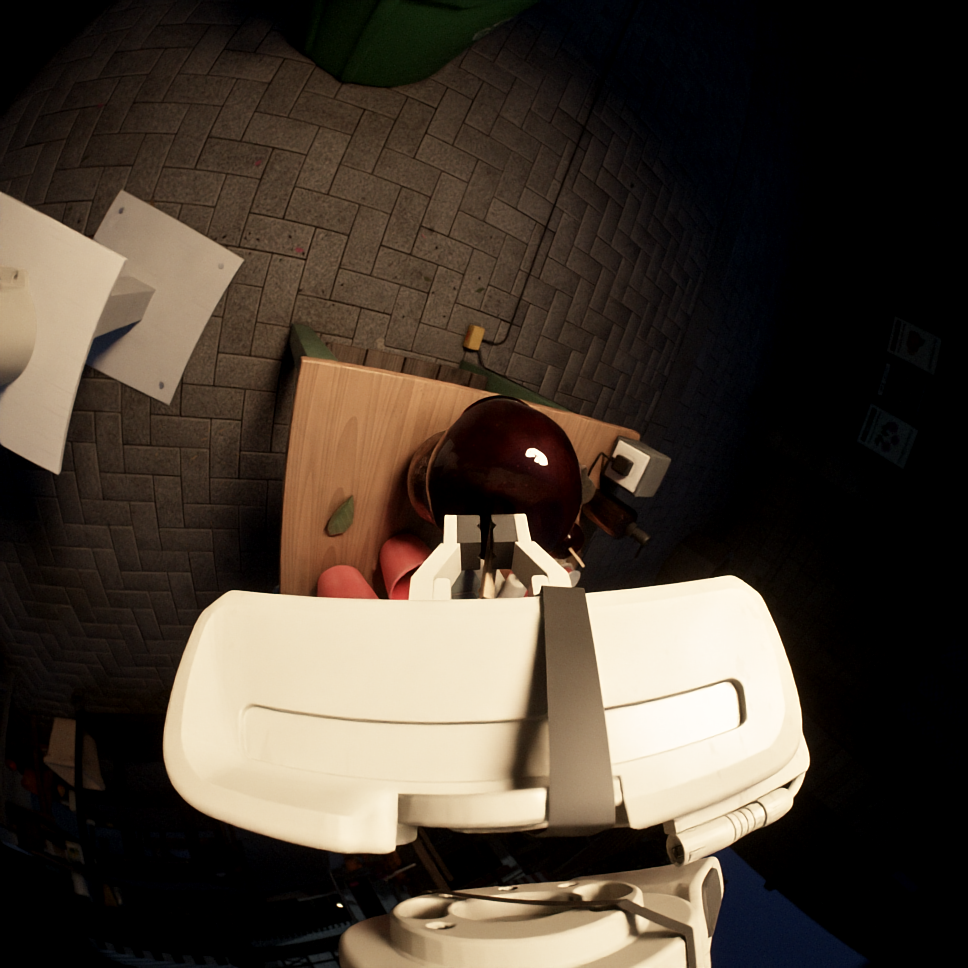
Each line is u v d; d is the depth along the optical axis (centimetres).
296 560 49.6
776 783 6.4
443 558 12.9
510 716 7.9
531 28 66.9
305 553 50.0
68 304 21.7
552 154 106.3
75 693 84.9
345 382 41.7
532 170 107.2
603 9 64.7
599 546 274.2
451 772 6.9
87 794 48.0
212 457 100.9
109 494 81.4
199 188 59.0
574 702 7.4
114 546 88.2
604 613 10.3
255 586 132.4
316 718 7.6
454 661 9.1
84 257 20.4
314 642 9.1
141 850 98.4
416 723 7.8
